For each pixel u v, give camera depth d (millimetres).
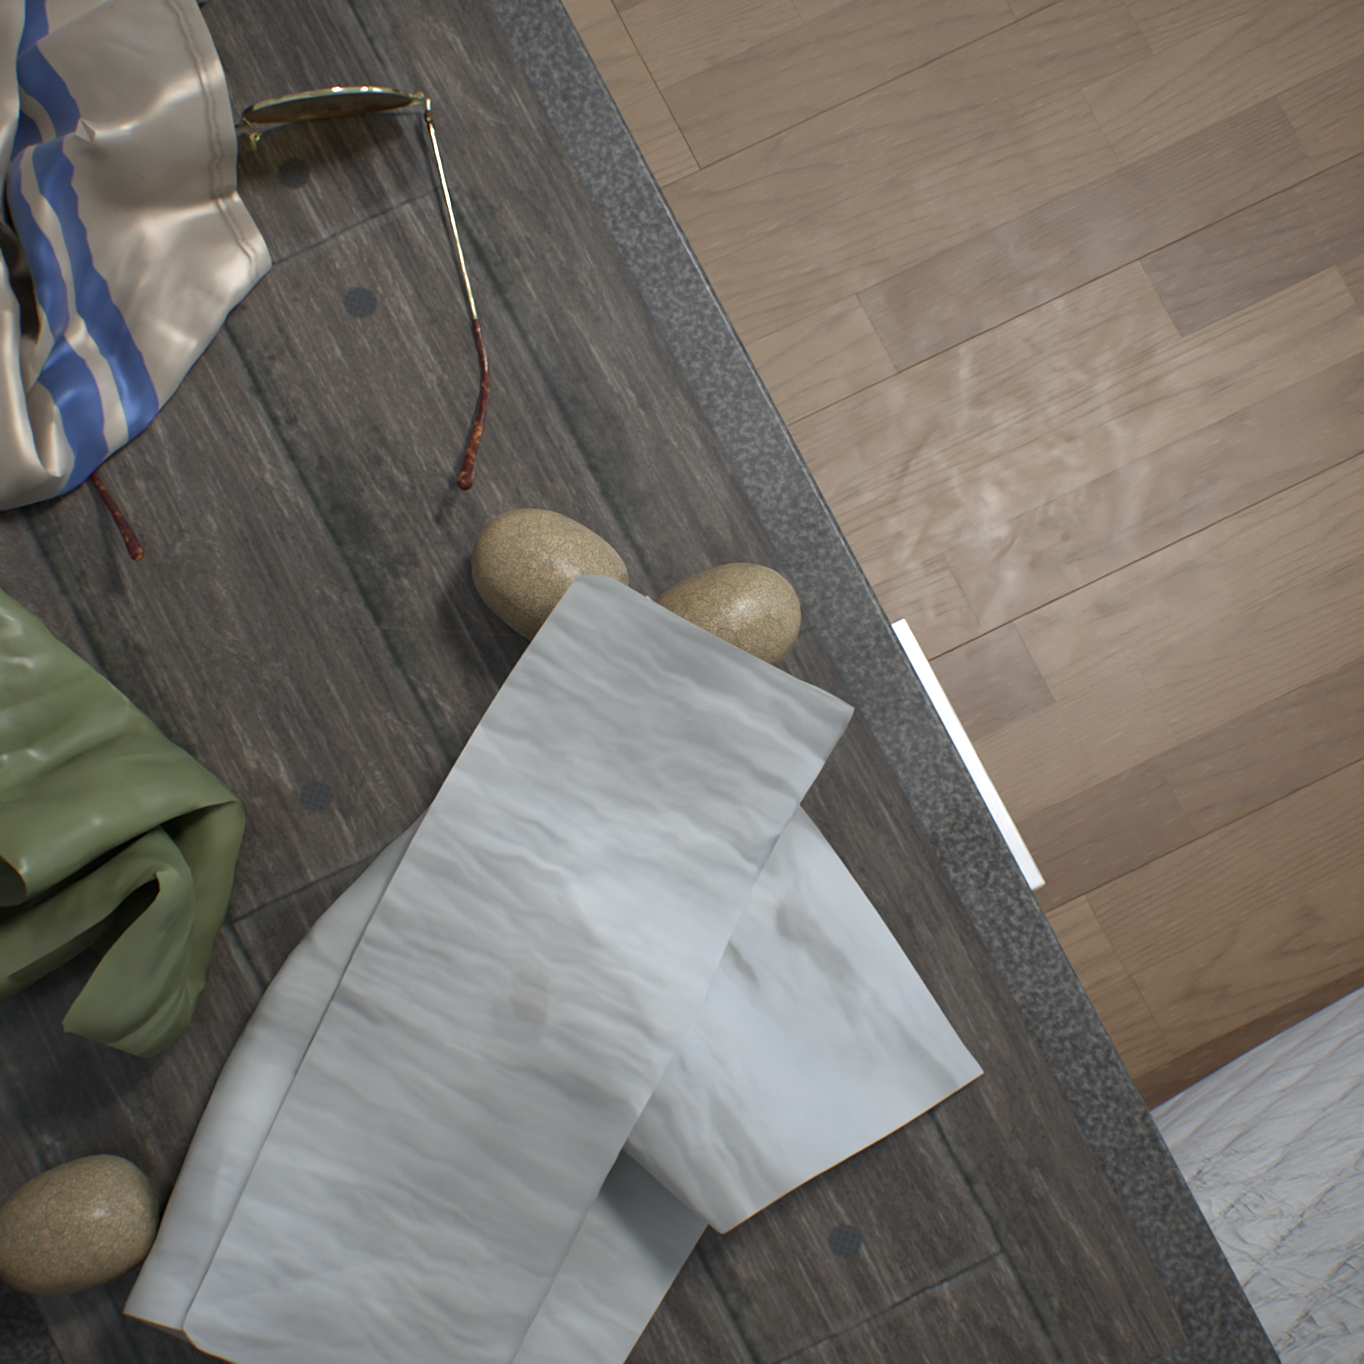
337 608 770
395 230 781
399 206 782
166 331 767
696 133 1720
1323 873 1677
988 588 1693
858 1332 752
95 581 771
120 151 740
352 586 771
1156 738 1684
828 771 767
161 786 720
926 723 769
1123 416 1703
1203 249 1714
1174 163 1719
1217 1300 754
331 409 776
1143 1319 753
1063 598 1692
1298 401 1705
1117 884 1676
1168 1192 757
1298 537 1697
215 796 731
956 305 1710
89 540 772
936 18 1727
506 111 784
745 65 1724
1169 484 1699
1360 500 1699
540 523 731
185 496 773
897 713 769
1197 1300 754
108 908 691
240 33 786
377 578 771
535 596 725
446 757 767
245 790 765
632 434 775
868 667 771
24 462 743
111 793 710
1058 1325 752
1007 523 1697
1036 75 1724
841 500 1702
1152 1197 757
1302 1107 1198
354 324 778
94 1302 752
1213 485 1700
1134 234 1715
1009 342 1708
